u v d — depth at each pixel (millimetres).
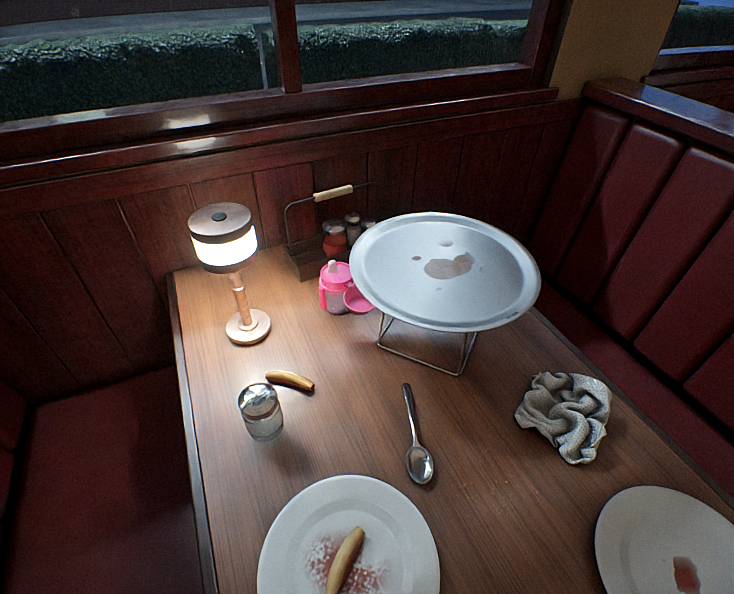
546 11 950
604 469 604
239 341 775
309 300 880
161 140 773
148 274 933
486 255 720
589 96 1090
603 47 1050
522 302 624
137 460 910
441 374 736
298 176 930
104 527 805
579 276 1258
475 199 1209
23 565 751
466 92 1002
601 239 1162
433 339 799
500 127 1065
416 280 668
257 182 899
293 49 791
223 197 889
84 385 1060
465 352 775
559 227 1291
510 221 1340
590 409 641
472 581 499
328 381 724
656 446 632
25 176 706
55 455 916
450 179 1120
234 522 548
